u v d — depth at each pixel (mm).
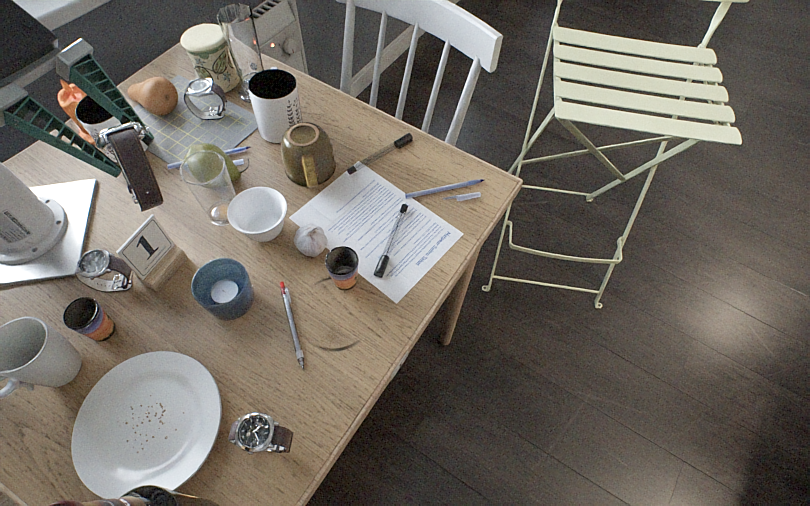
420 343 1446
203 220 762
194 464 560
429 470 1264
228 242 741
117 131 386
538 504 1227
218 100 902
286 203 783
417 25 975
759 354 1451
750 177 1831
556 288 1555
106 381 607
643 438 1317
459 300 1163
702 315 1517
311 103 907
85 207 759
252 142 851
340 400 620
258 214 751
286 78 817
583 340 1464
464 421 1331
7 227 662
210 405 597
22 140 963
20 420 596
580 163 1840
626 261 1615
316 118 886
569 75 945
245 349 653
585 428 1329
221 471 573
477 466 1272
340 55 1782
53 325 663
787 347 1466
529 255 1618
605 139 1911
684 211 1733
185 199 782
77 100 793
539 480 1257
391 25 1984
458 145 1875
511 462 1279
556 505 1226
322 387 628
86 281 667
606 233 1673
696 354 1448
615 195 1762
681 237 1672
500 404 1357
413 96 2014
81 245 722
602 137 1916
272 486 566
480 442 1303
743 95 2085
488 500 1230
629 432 1325
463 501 1227
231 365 641
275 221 749
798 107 2048
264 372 637
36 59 380
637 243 1654
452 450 1291
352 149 848
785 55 2234
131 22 1035
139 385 616
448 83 2062
